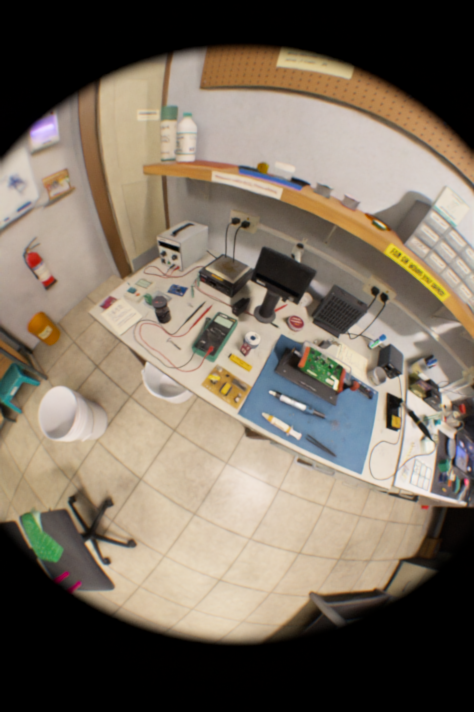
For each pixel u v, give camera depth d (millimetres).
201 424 1088
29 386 902
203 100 263
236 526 782
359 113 167
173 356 518
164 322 566
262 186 329
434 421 460
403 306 521
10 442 622
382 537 707
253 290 715
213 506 835
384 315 613
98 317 539
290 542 739
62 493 624
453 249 229
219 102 265
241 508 849
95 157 610
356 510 865
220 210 637
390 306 571
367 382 581
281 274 374
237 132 353
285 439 444
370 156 259
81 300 1401
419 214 247
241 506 856
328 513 859
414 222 268
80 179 718
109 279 1586
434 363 586
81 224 990
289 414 482
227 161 456
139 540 619
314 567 617
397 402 514
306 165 373
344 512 860
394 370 557
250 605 414
